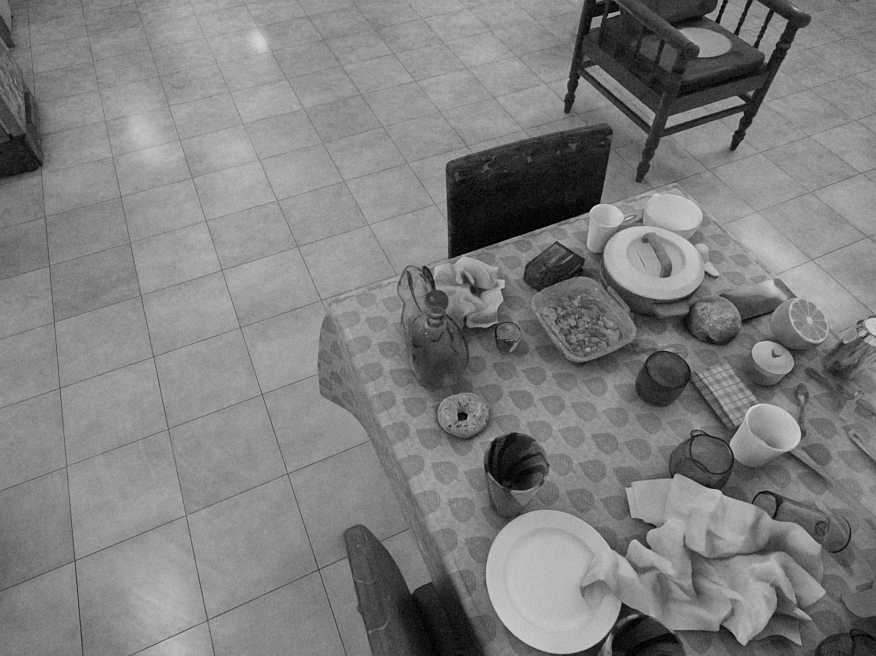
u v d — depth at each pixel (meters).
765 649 0.815
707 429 1.018
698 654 0.812
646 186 2.542
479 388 1.067
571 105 2.826
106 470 1.761
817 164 2.633
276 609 1.531
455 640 1.086
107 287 2.194
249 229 2.381
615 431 1.015
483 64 3.137
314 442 1.816
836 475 0.968
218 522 1.667
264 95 2.959
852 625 0.833
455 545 0.900
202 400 1.905
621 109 2.491
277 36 3.314
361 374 1.088
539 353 1.113
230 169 2.609
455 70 3.101
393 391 1.063
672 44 2.097
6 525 1.662
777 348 1.036
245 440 1.820
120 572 1.586
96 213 2.437
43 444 1.811
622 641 0.781
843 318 2.109
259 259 2.281
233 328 2.080
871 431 1.016
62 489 1.725
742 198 2.496
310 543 1.633
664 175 2.586
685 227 1.296
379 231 2.374
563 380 1.077
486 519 0.924
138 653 1.470
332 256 2.291
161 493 1.718
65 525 1.662
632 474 0.969
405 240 2.344
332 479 1.744
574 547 0.890
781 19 3.438
